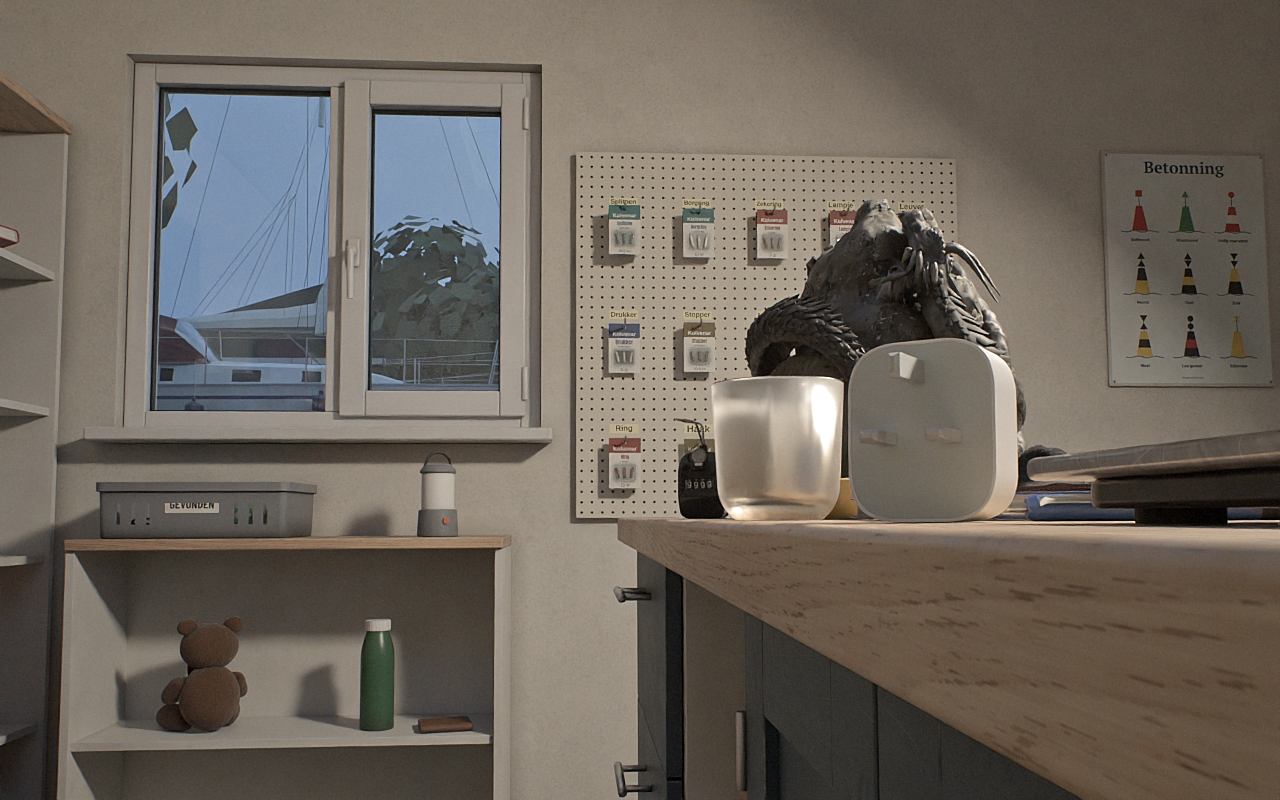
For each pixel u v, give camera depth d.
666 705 1.165
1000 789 0.246
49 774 2.502
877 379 0.375
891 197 2.728
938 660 0.197
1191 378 2.766
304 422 2.649
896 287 0.889
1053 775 0.150
